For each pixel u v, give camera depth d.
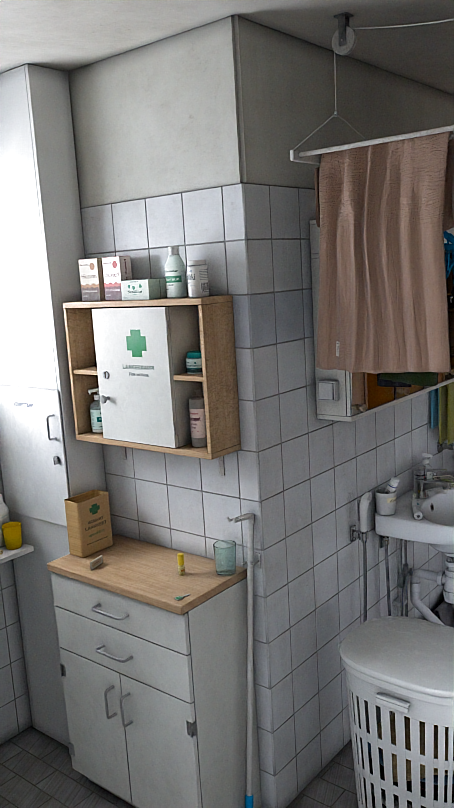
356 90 2.470
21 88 2.296
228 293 2.126
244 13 1.941
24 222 2.405
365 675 2.140
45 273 2.384
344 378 2.309
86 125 2.377
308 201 2.279
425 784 2.189
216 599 2.152
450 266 2.108
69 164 2.408
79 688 2.438
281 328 2.212
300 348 2.301
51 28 1.965
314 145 2.295
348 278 1.992
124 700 2.291
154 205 2.244
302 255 2.274
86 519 2.432
